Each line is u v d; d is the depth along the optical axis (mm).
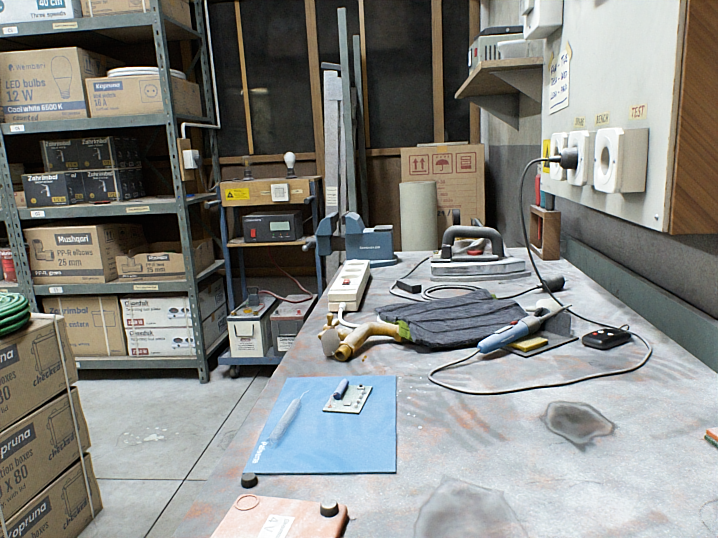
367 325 834
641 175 691
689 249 803
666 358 731
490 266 1190
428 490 479
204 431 2317
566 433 559
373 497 474
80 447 1723
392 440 558
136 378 2923
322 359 794
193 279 2677
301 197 2772
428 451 540
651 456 511
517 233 2177
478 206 2572
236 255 3323
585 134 818
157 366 2816
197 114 2880
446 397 653
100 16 2430
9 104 2603
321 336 779
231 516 441
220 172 3211
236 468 529
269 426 601
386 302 1068
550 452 527
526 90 1377
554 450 530
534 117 1808
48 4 2474
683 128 619
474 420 595
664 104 636
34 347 1540
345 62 2290
